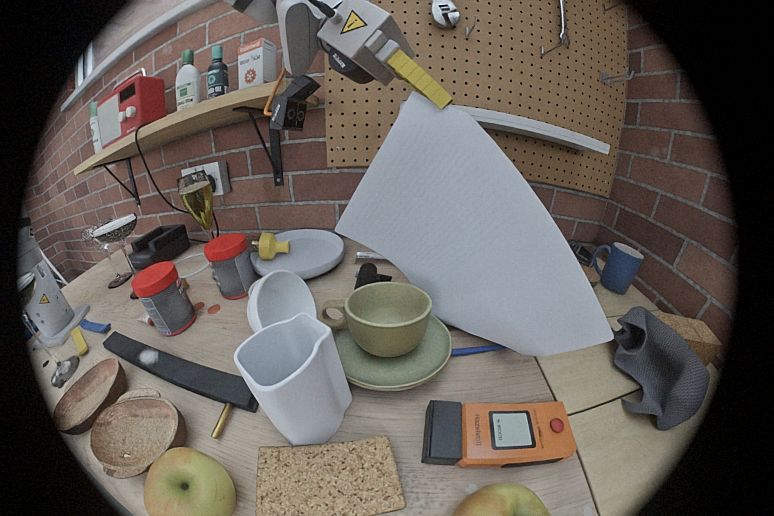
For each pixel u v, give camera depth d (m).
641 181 0.326
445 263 0.270
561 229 0.515
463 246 0.242
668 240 0.264
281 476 0.116
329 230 0.564
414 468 0.146
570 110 0.345
